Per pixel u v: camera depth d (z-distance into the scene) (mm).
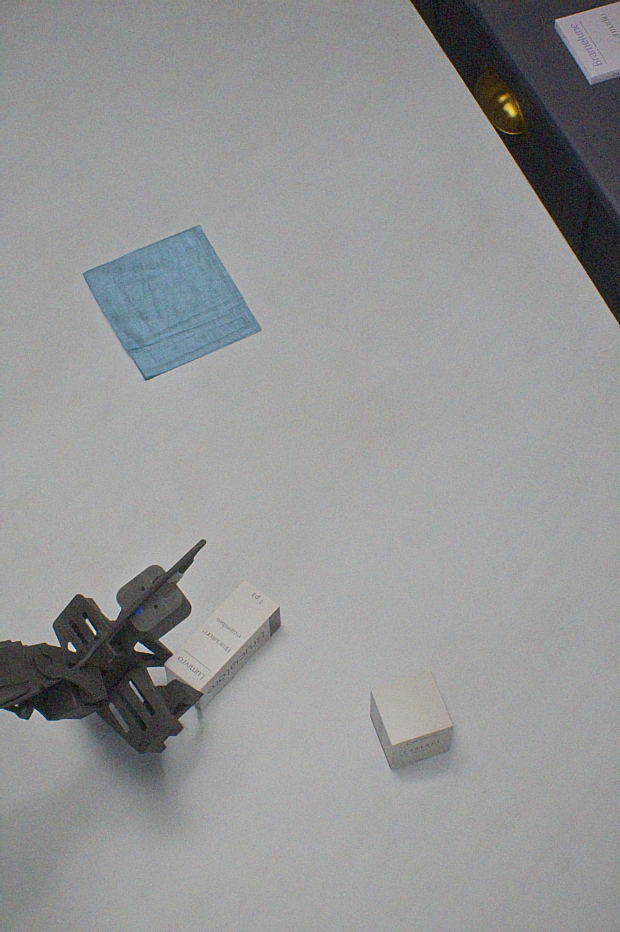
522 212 2062
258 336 1991
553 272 2023
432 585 1850
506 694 1793
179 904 1701
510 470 1909
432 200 2072
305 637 1826
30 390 1966
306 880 1710
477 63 2322
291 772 1761
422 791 1749
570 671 1803
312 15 2206
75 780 1760
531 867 1710
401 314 2001
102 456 1926
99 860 1722
